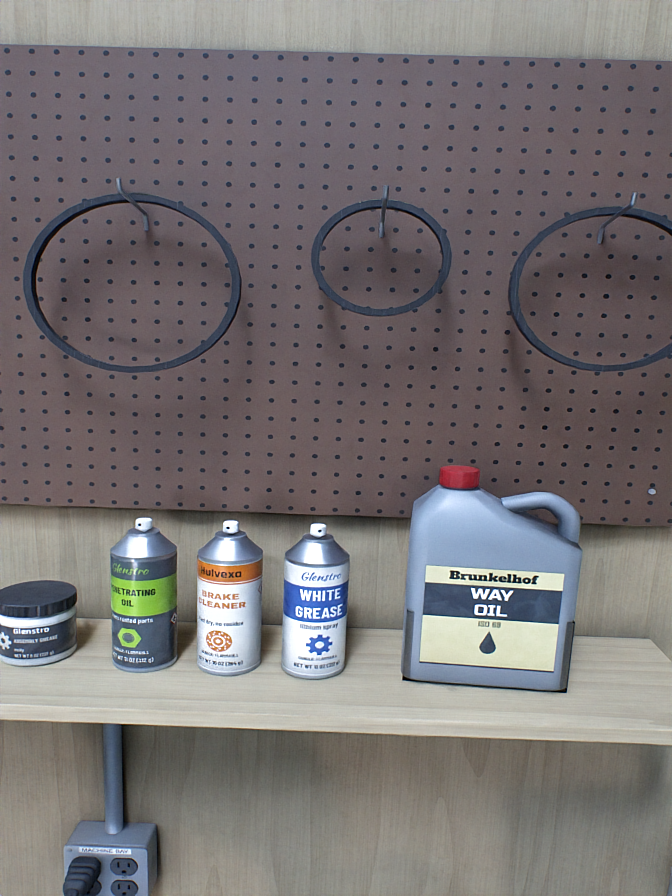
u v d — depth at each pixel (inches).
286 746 37.89
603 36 30.83
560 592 29.14
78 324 32.79
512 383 32.96
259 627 31.42
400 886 39.47
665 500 33.93
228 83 30.64
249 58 30.43
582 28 30.78
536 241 29.70
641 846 38.69
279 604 36.30
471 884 39.36
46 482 34.31
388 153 31.08
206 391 33.29
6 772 38.51
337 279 32.18
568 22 30.75
